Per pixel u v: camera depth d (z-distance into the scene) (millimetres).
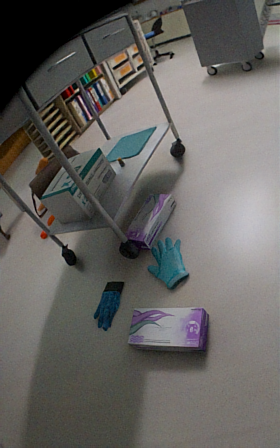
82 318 930
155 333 783
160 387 762
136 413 730
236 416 692
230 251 949
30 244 1272
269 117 1358
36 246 1240
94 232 1151
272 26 3404
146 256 1009
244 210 1030
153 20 3560
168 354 809
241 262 921
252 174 1125
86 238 1145
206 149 1287
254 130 1306
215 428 683
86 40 457
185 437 679
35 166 1977
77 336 896
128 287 956
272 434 654
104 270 1021
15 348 927
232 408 705
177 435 684
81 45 450
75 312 951
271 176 1100
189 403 727
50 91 430
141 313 824
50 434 710
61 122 1793
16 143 2480
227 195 1086
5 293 1130
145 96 2032
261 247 936
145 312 823
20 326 983
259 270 895
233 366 762
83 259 1081
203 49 1670
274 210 1005
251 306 841
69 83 497
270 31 3046
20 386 825
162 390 756
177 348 775
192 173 1204
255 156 1186
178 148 1245
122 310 913
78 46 441
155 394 753
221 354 784
